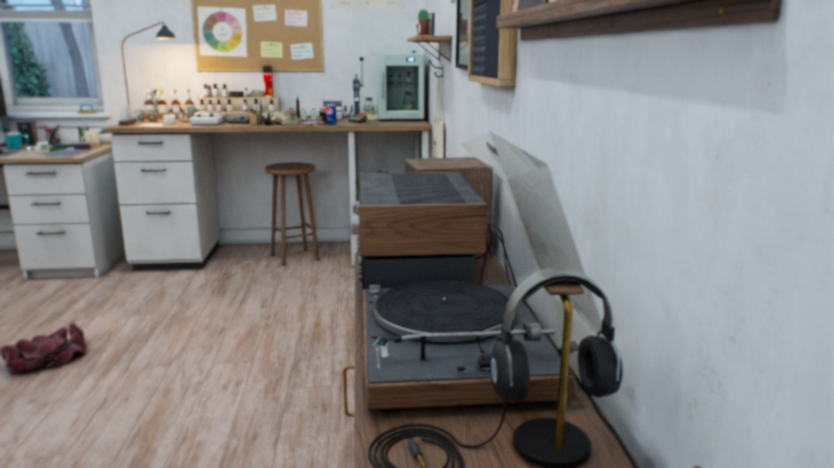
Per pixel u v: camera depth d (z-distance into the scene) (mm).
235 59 4229
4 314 3327
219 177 4441
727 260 815
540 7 1339
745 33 766
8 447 2205
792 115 687
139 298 3549
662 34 973
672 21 917
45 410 2434
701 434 887
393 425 1057
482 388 1077
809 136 662
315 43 4248
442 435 1024
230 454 2170
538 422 1038
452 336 1129
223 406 2465
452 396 1076
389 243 1503
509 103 1955
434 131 3584
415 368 1106
